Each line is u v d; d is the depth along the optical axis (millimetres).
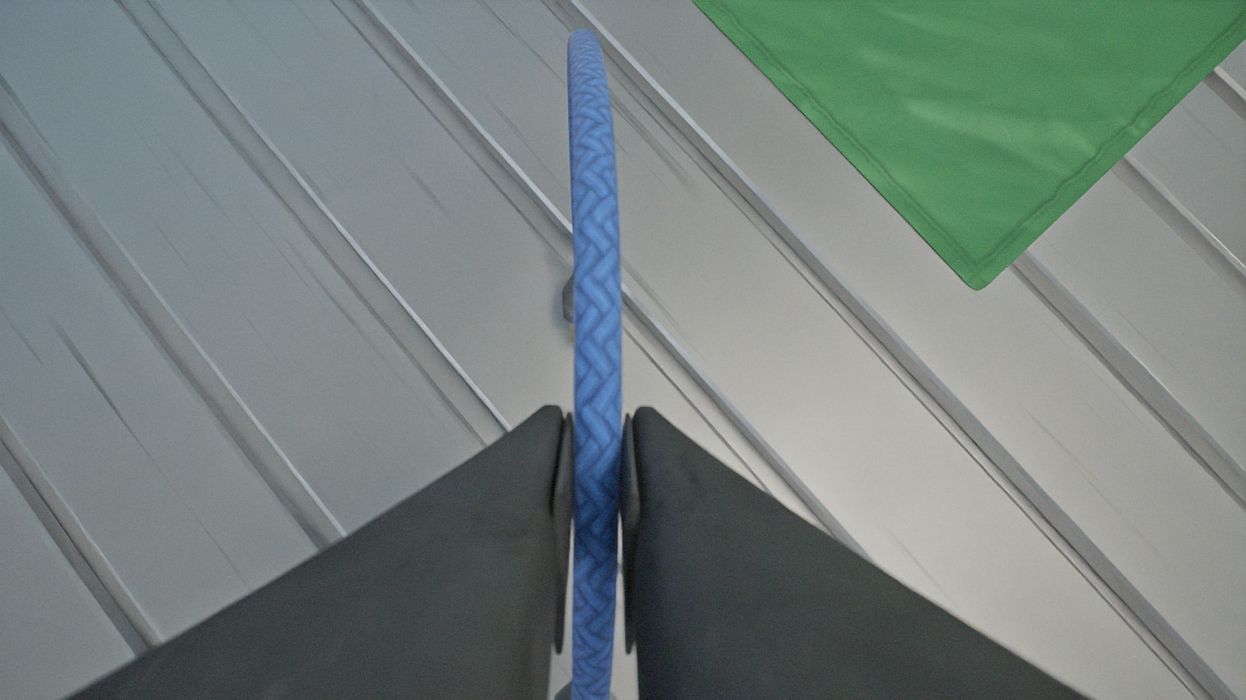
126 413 256
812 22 306
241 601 63
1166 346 284
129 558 246
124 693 52
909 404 273
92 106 280
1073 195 296
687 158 290
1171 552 267
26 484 256
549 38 298
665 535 78
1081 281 288
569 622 250
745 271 281
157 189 274
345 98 287
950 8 312
